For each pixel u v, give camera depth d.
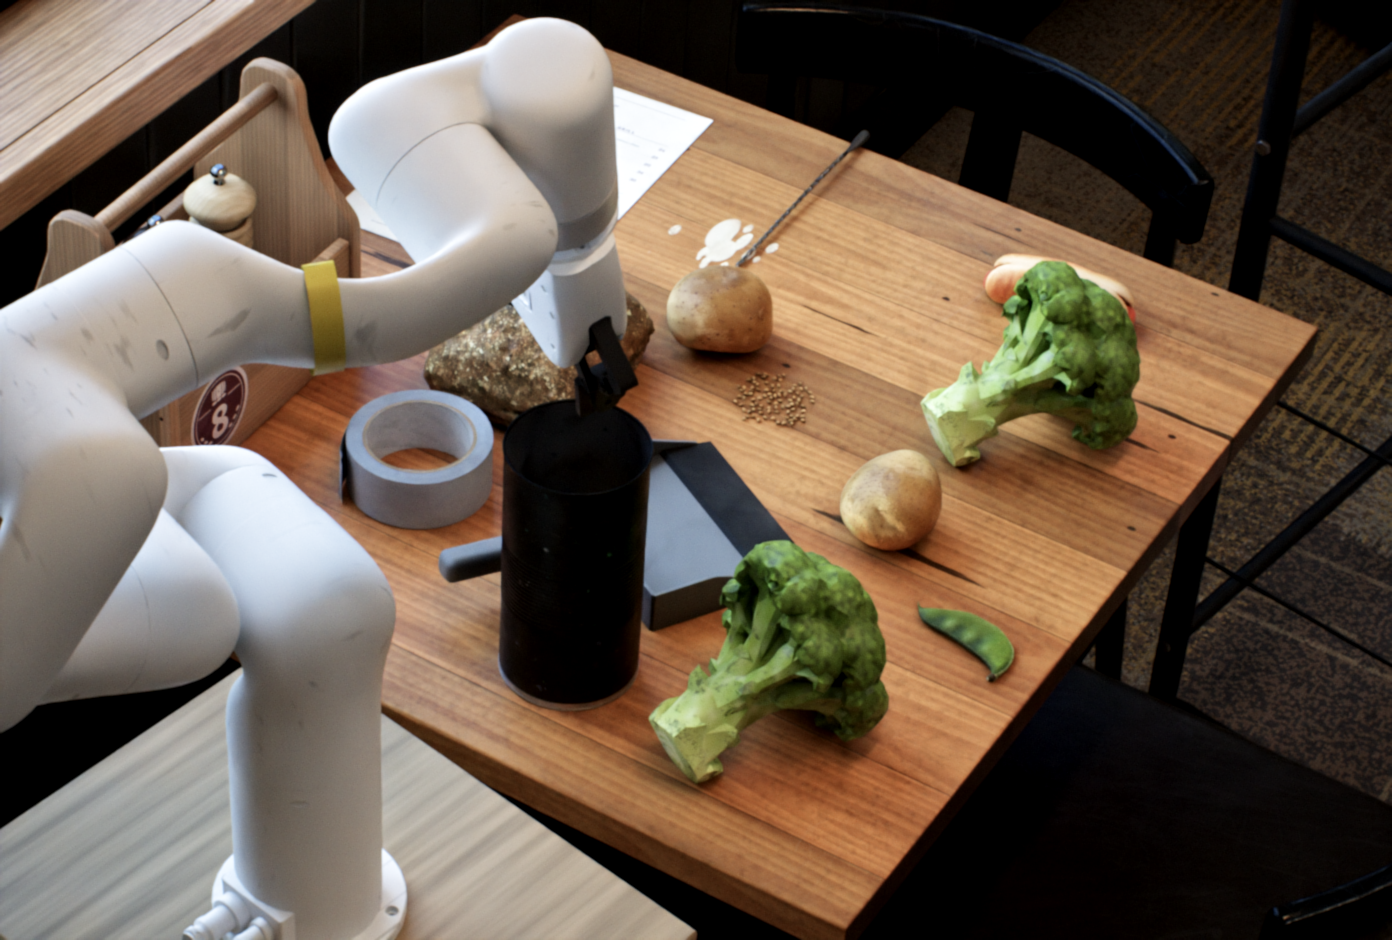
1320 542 3.651
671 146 2.854
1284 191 4.170
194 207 2.504
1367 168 4.223
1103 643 3.283
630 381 1.934
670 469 2.519
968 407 2.516
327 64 2.893
